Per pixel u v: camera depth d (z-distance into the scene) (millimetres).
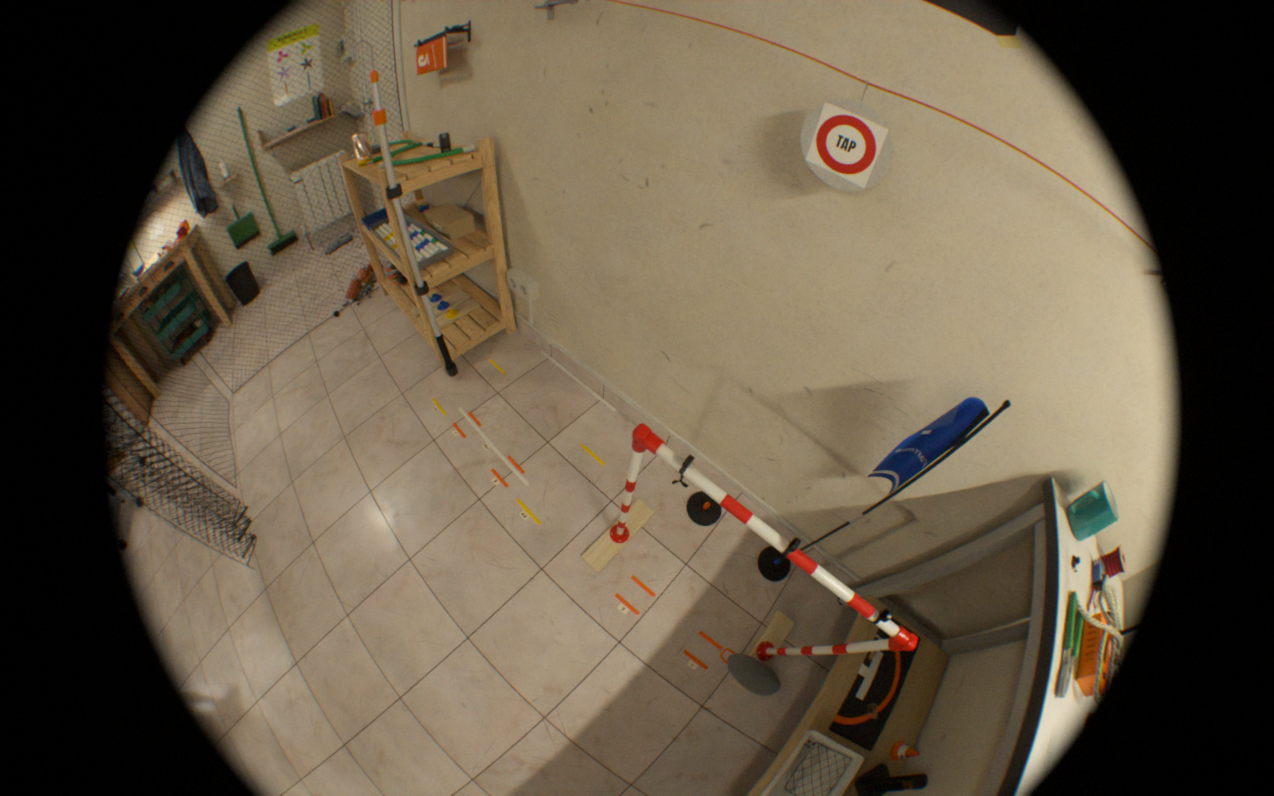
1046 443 341
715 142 500
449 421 1168
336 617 694
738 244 611
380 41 773
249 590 615
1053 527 281
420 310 1017
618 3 369
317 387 1158
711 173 548
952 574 631
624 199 714
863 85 284
